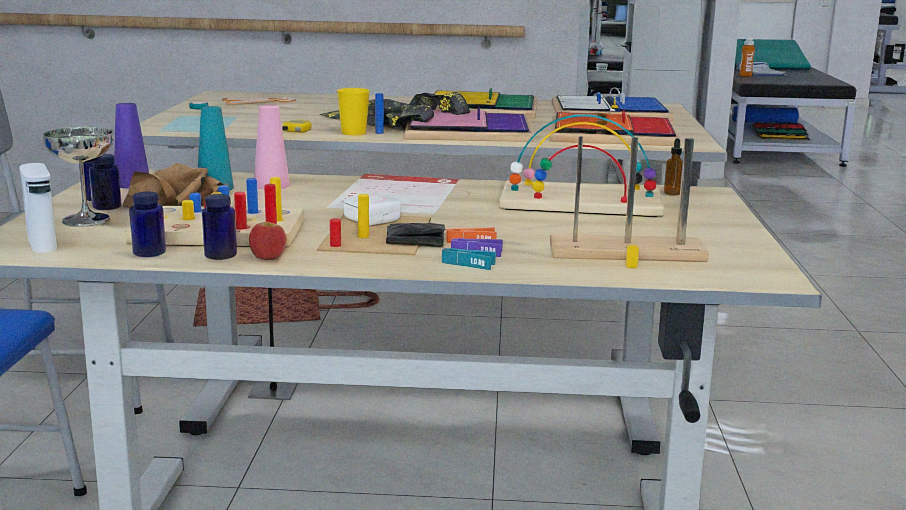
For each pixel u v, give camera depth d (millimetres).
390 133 2463
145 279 1648
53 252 1718
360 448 2632
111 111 4273
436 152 2364
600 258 1733
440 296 3743
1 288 3743
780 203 5147
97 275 1651
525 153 2352
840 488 2487
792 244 4460
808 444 2699
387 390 2968
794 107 6798
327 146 2375
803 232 4646
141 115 4270
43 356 2260
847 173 5832
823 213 4974
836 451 2666
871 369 3178
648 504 2314
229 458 2572
